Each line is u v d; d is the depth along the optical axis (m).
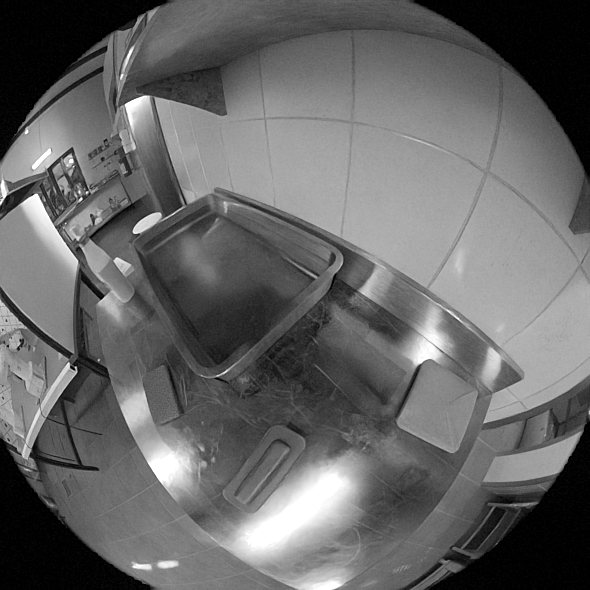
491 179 0.123
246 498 0.173
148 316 0.423
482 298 0.224
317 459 0.247
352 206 0.325
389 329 0.373
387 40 0.063
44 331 0.274
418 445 0.235
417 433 0.237
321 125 0.244
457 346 0.292
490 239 0.170
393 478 0.208
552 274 0.093
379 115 0.175
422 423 0.243
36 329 0.242
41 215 0.357
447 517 0.405
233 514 0.184
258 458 0.225
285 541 0.149
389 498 0.185
